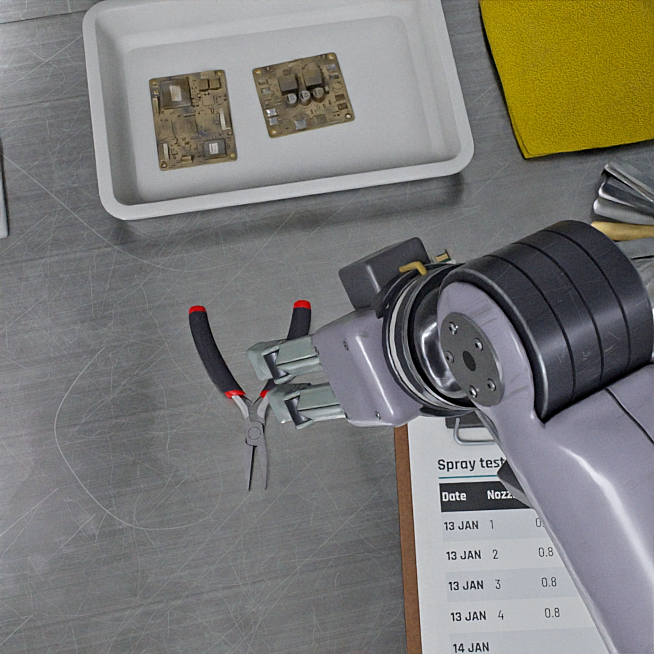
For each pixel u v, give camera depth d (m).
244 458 0.780
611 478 0.441
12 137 0.870
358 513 0.776
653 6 0.917
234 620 0.749
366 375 0.544
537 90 0.886
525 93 0.885
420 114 0.881
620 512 0.441
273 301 0.828
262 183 0.857
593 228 0.472
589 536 0.448
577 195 0.865
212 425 0.795
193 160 0.861
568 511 0.451
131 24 0.886
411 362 0.522
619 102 0.885
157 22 0.889
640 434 0.447
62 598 0.751
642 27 0.909
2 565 0.757
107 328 0.818
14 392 0.799
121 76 0.885
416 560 0.762
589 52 0.900
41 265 0.833
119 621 0.747
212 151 0.861
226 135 0.869
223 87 0.883
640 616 0.443
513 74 0.891
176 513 0.772
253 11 0.896
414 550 0.765
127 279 0.831
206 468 0.784
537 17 0.910
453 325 0.466
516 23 0.907
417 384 0.527
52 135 0.871
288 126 0.873
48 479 0.778
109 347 0.813
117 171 0.838
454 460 0.786
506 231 0.853
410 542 0.766
